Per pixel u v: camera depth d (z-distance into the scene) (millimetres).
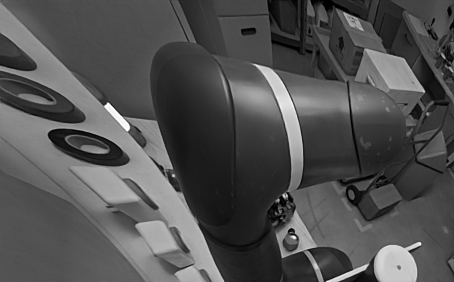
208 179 142
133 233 441
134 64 653
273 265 303
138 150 490
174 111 122
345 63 1454
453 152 3117
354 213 2160
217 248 215
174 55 117
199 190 151
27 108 436
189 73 116
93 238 135
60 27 586
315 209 1951
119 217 440
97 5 576
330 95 167
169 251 377
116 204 367
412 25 2221
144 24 610
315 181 202
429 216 2736
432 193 2918
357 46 1357
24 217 110
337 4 2506
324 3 2428
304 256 503
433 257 2555
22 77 445
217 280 492
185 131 125
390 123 204
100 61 634
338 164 198
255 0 1640
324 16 2340
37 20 575
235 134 130
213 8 1480
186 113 121
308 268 487
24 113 442
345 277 342
